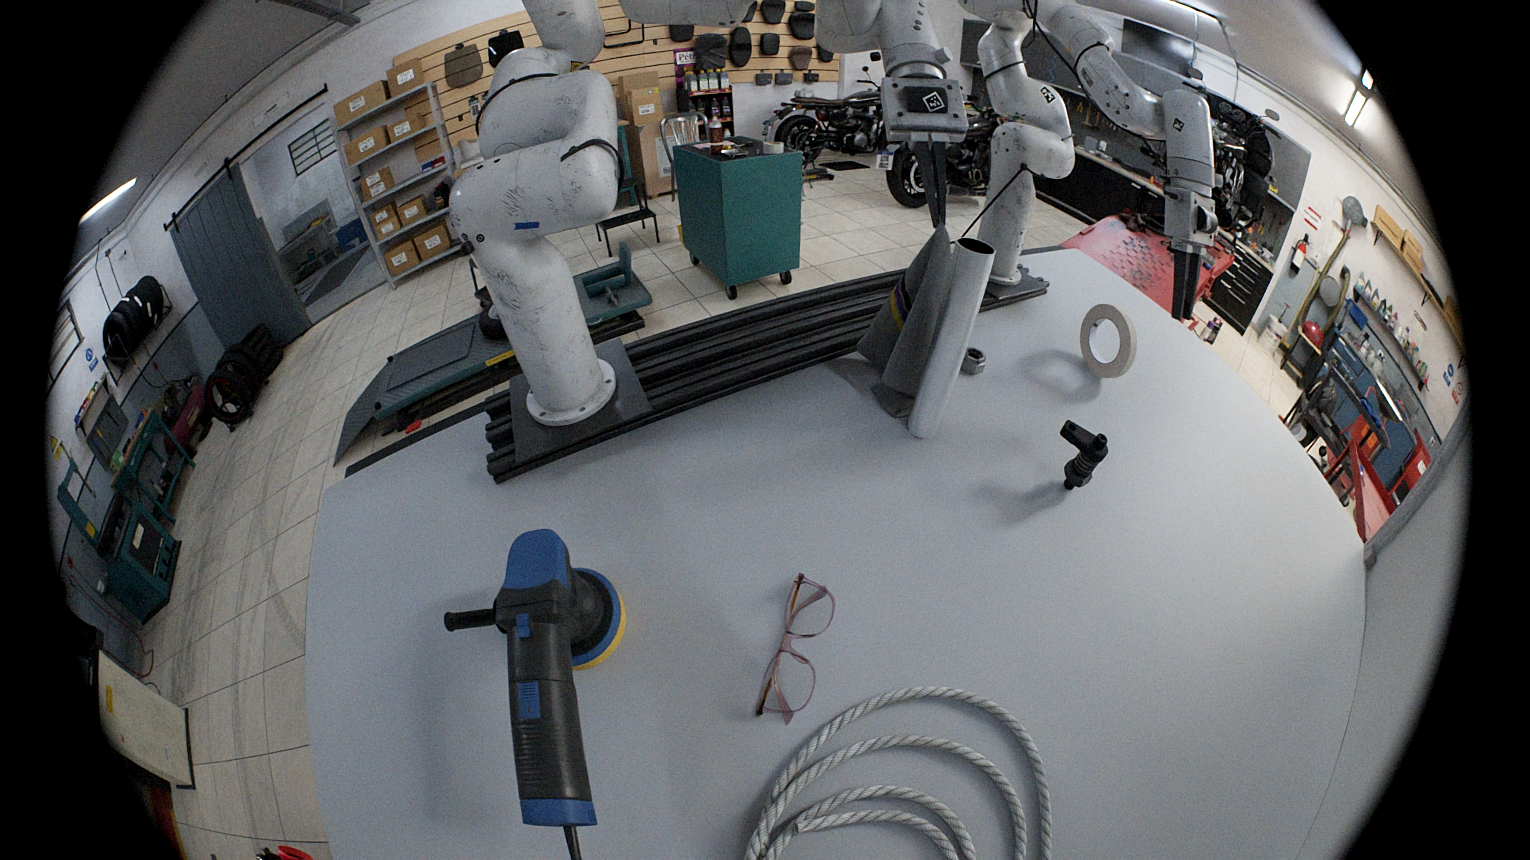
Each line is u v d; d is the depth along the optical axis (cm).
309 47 109.9
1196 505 43.2
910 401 56.4
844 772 29.5
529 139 33.5
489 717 31.5
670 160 334.7
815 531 45.0
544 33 32.8
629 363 58.2
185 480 161.1
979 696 31.9
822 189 385.8
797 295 69.7
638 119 324.5
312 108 160.5
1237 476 45.6
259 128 126.4
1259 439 50.8
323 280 414.4
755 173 185.8
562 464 51.6
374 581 39.8
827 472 49.9
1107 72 29.9
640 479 49.9
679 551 43.8
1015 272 75.3
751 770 30.0
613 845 25.0
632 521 46.2
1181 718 25.9
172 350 153.8
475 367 185.4
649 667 36.0
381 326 266.0
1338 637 20.2
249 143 125.7
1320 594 27.1
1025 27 43.4
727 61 352.4
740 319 65.5
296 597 117.3
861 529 44.9
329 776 22.5
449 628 29.5
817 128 391.6
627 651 36.9
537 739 22.2
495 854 22.6
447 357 191.2
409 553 42.7
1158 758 24.0
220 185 123.2
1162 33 170.9
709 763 30.4
